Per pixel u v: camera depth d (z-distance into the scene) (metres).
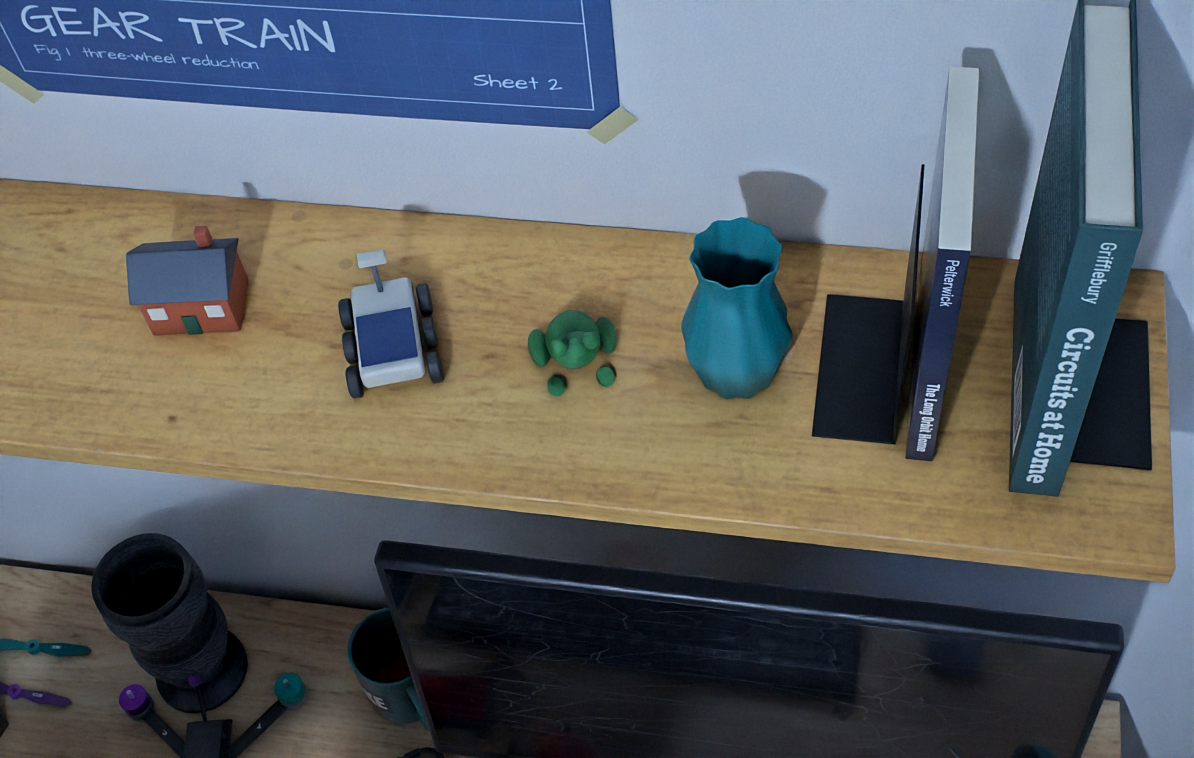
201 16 0.970
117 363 1.038
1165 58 0.872
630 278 1.044
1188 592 1.343
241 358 1.032
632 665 1.214
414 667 1.283
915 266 0.866
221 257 1.009
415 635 1.238
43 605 1.652
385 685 1.464
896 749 1.246
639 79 0.954
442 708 1.332
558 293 1.041
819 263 1.038
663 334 1.015
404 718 1.530
